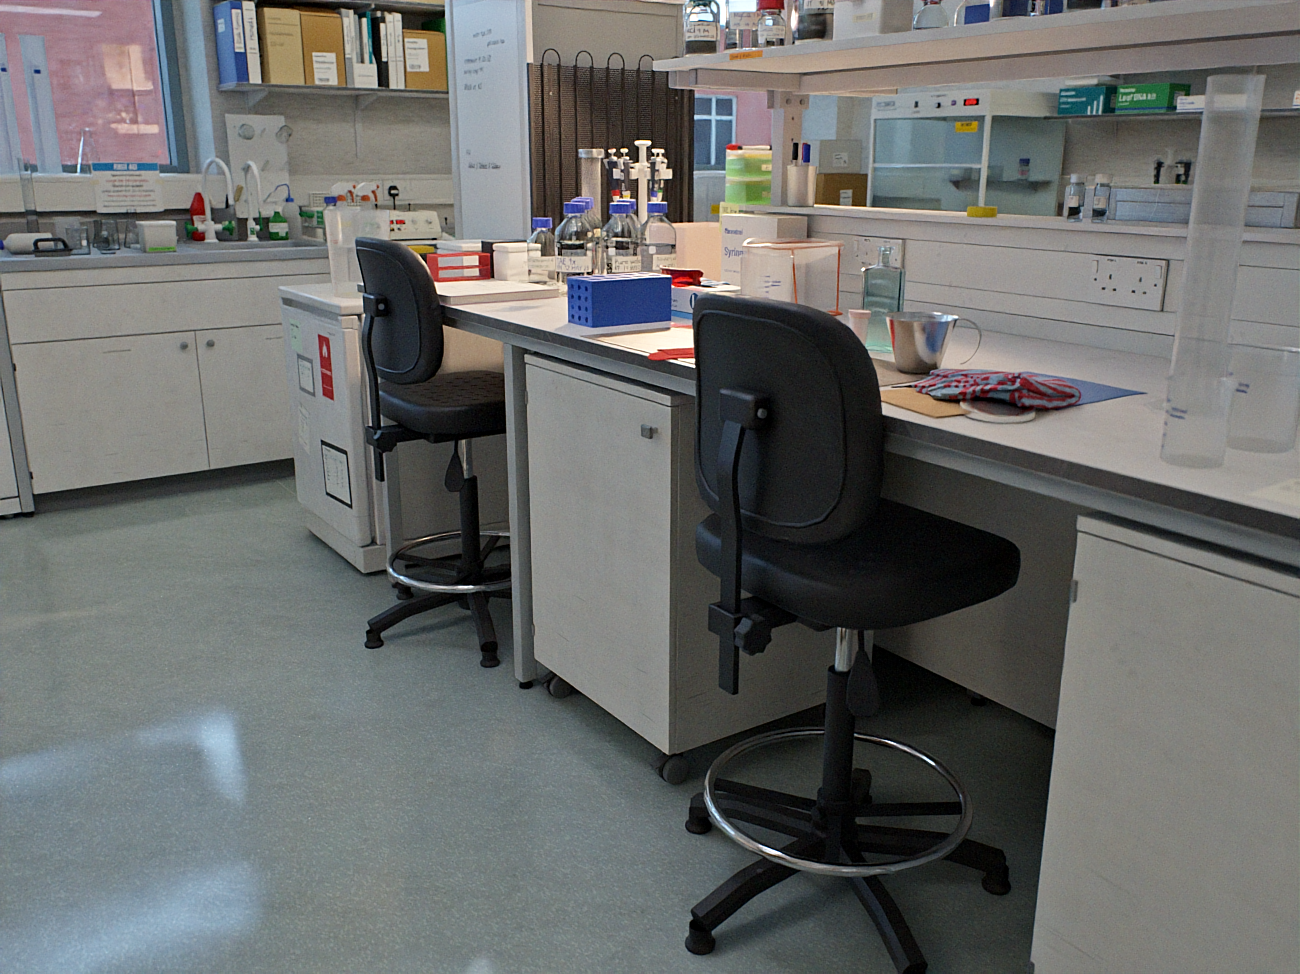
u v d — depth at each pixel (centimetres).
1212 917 131.8
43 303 389.2
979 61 228.3
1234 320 189.6
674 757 232.0
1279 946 125.5
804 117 687.2
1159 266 197.5
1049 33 182.3
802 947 185.1
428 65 491.0
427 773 237.0
